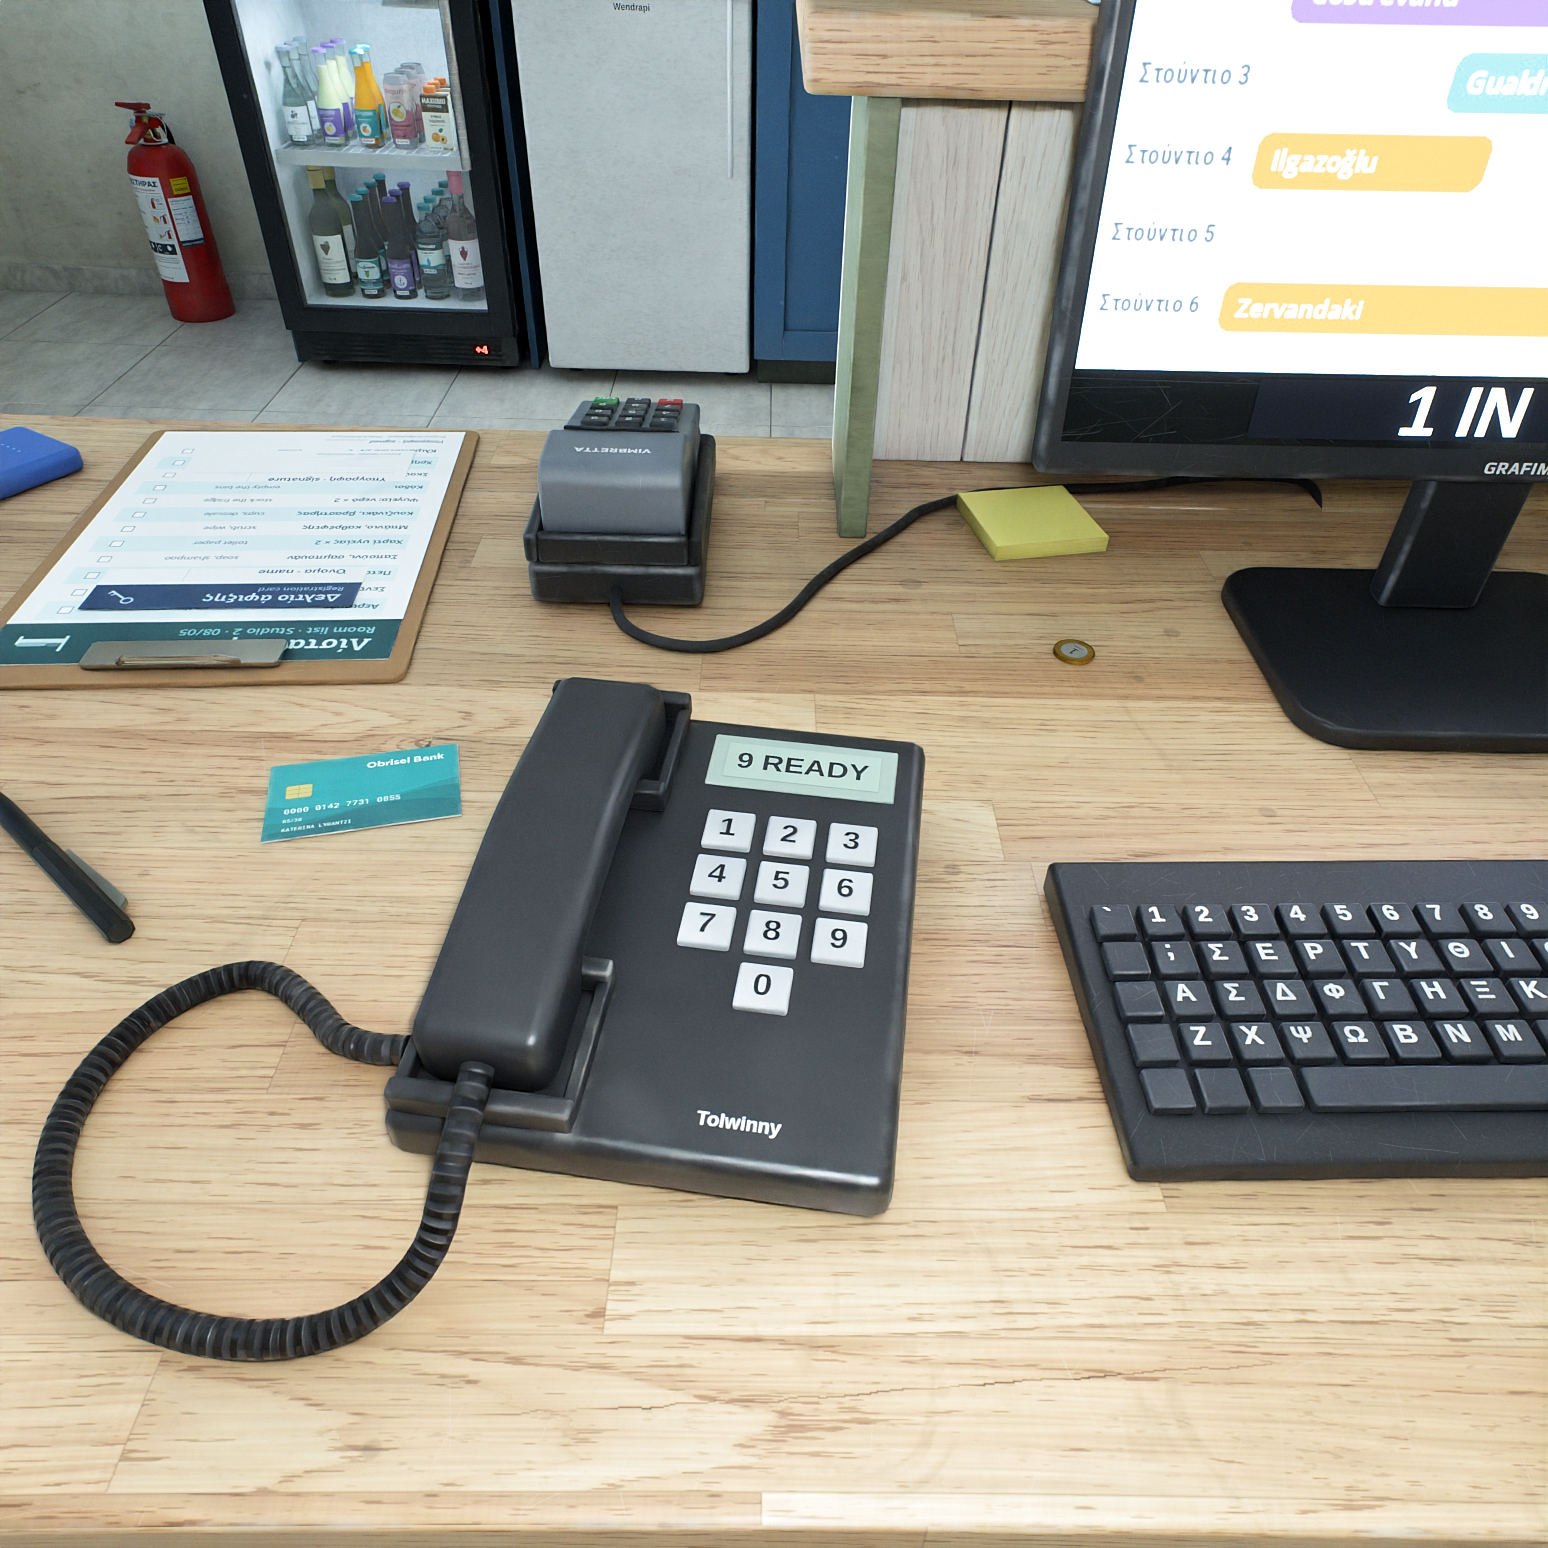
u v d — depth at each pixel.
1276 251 0.518
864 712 0.598
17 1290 0.356
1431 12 0.470
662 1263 0.367
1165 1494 0.321
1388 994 0.433
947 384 0.801
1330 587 0.687
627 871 0.449
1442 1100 0.401
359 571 0.685
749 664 0.629
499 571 0.699
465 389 2.856
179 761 0.552
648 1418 0.332
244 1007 0.440
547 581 0.654
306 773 0.545
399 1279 0.343
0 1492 0.314
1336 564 0.733
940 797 0.547
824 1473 0.322
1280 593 0.680
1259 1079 0.405
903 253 0.746
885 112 0.590
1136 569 0.722
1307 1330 0.357
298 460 0.797
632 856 0.455
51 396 2.740
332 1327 0.338
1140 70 0.480
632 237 2.678
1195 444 0.567
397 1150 0.395
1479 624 0.658
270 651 0.611
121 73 2.975
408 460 0.803
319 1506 0.313
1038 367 0.793
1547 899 0.479
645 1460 0.323
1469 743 0.580
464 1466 0.321
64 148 3.084
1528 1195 0.395
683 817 0.469
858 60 0.558
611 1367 0.342
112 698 0.589
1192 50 0.476
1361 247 0.518
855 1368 0.344
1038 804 0.545
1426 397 0.554
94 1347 0.343
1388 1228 0.384
